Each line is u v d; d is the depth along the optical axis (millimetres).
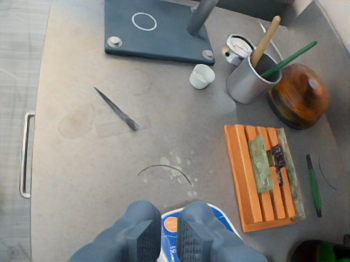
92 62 380
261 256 95
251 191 351
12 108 1123
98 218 292
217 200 359
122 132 350
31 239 254
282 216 353
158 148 361
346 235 415
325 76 553
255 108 468
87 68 373
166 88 411
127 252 107
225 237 114
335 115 529
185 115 402
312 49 585
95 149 326
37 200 274
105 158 326
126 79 390
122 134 349
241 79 422
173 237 281
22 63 1235
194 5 539
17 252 891
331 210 435
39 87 332
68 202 286
